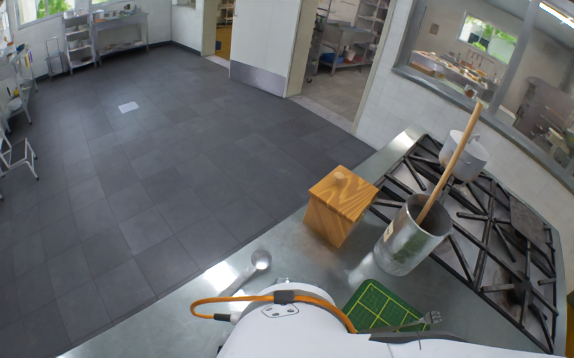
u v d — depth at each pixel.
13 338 0.644
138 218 1.488
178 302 0.366
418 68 2.080
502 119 1.529
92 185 1.614
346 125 2.813
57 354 0.715
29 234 1.159
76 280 1.063
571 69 2.427
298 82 3.134
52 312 0.871
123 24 3.440
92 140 2.016
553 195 1.207
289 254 0.473
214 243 1.456
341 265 0.467
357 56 5.333
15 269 0.944
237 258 0.451
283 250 0.479
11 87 2.206
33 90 2.817
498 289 0.414
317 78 3.952
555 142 2.383
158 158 1.955
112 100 2.647
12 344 0.615
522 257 0.570
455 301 0.409
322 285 0.430
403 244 0.403
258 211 1.696
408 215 0.386
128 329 0.309
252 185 1.875
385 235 0.459
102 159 1.844
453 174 0.741
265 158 2.139
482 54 4.387
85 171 1.706
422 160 0.792
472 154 0.665
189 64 3.812
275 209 1.730
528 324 0.380
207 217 1.594
